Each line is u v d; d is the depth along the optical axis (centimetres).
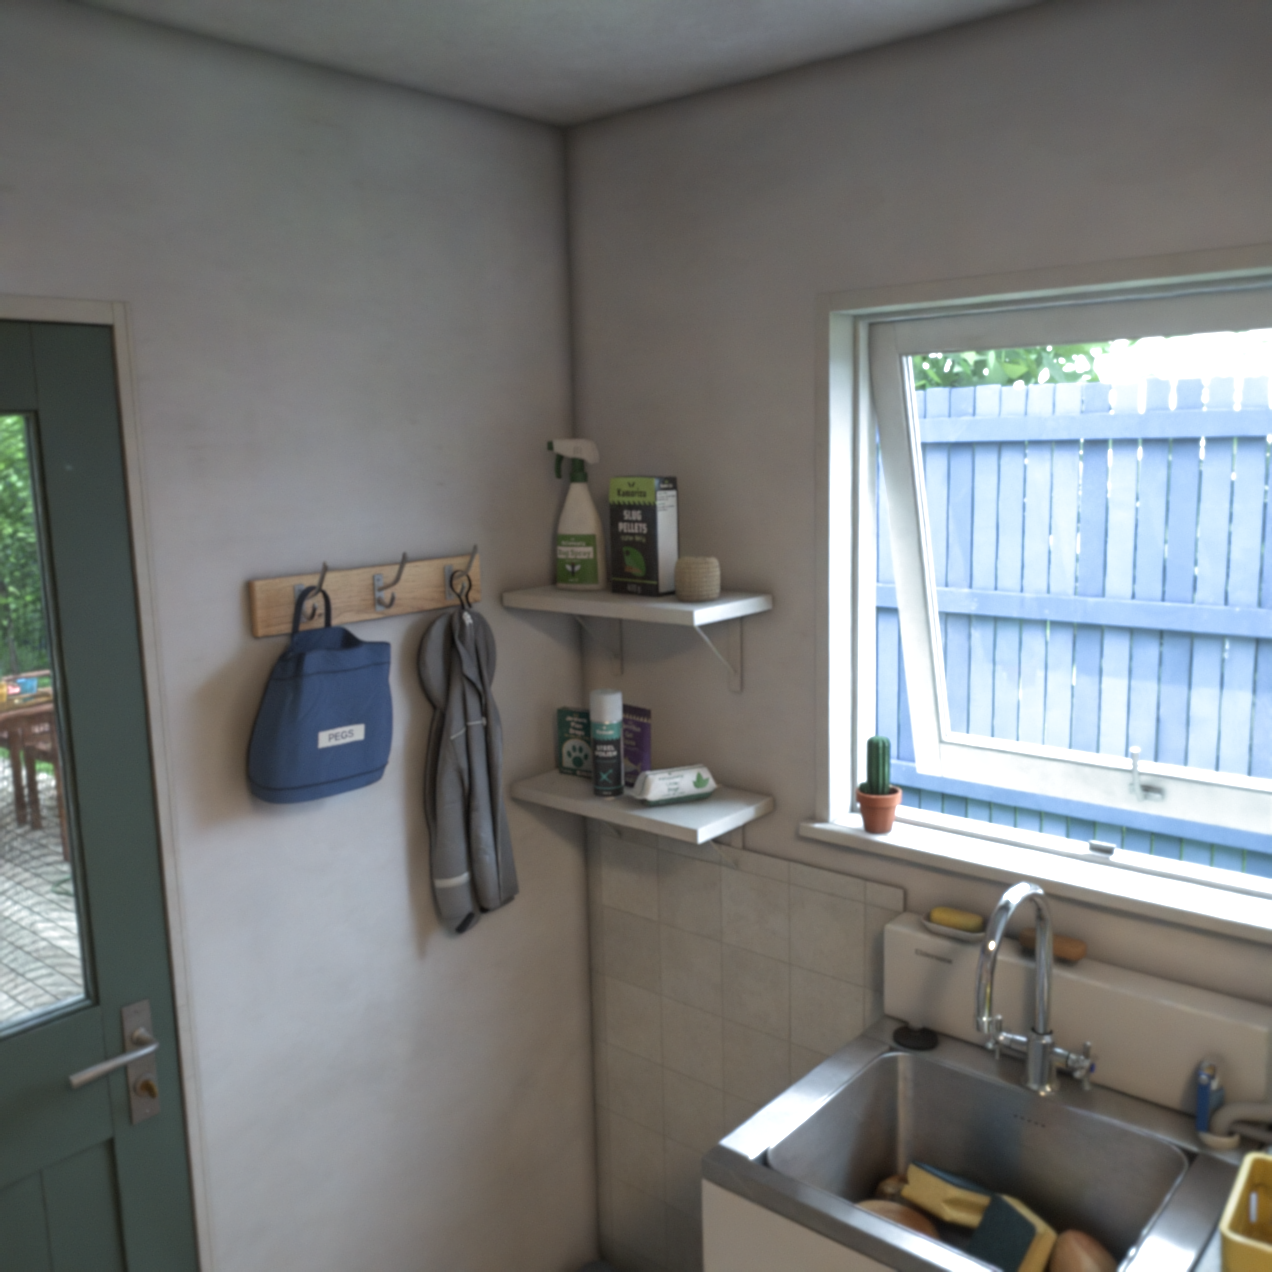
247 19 159.7
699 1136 231.6
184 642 171.1
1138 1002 164.0
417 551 202.0
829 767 200.9
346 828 195.6
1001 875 179.9
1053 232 164.7
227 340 172.2
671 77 190.5
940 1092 177.2
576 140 218.3
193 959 176.5
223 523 174.2
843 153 183.8
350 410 189.3
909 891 194.2
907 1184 175.7
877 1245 138.9
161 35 161.1
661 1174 240.0
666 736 224.0
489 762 206.4
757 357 199.2
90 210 155.9
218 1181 182.9
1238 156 148.7
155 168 162.0
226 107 169.1
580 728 223.0
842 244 186.0
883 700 525.3
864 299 184.7
